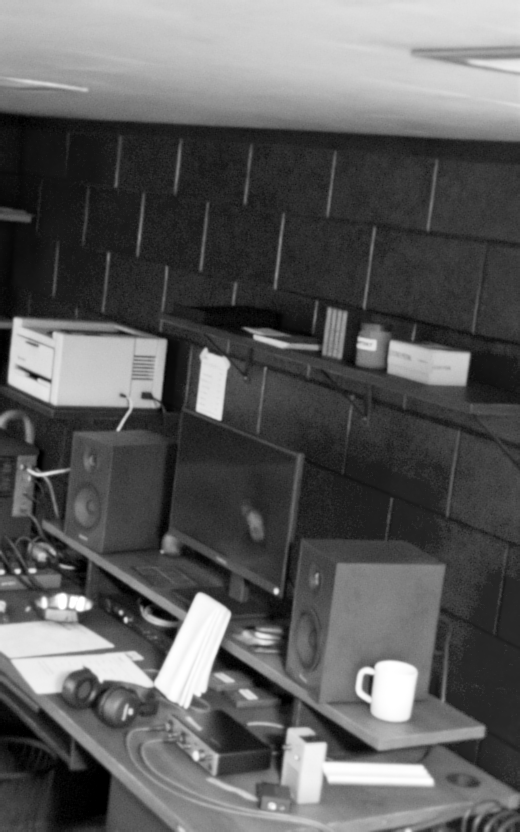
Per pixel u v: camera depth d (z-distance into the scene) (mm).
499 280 3047
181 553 3831
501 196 3047
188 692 3194
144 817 2819
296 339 3431
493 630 3044
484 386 3043
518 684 2975
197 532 3529
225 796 2760
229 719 3020
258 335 3420
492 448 3057
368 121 2891
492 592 3048
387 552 2947
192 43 1654
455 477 3158
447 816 2697
